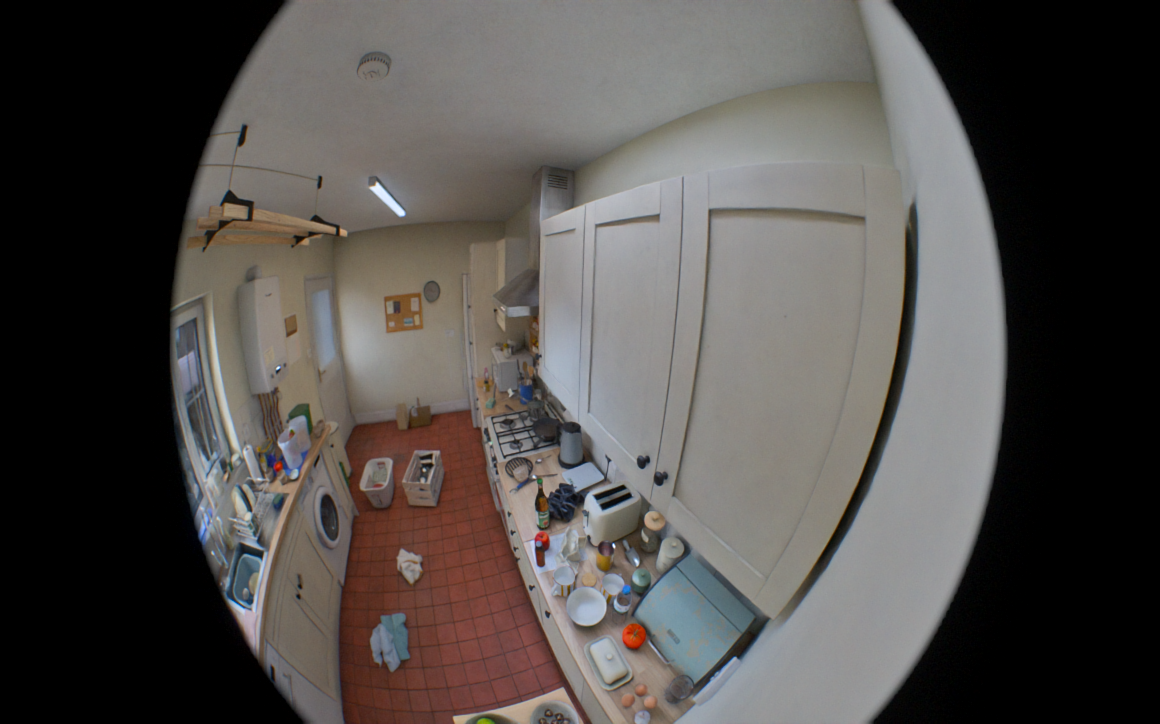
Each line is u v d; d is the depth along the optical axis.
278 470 0.778
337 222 1.799
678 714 0.388
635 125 0.937
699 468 0.535
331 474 1.385
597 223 0.818
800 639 0.143
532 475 1.494
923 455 0.062
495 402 2.269
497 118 0.868
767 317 0.379
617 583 0.886
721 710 0.176
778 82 0.419
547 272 1.271
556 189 1.558
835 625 0.084
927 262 0.091
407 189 1.554
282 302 1.235
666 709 0.414
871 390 0.211
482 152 1.199
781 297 0.351
